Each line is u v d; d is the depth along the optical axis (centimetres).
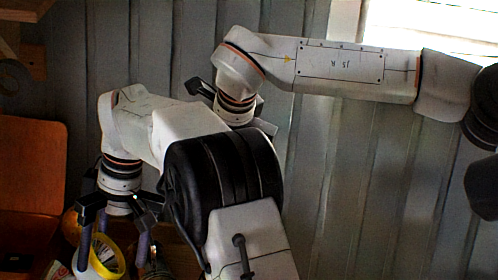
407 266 167.7
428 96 107.0
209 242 70.6
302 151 155.5
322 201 161.5
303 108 151.1
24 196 153.6
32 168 152.3
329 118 152.0
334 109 151.9
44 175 152.5
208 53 146.4
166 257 148.6
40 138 150.8
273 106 151.1
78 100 151.4
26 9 124.3
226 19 143.2
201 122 80.4
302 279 169.9
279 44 109.8
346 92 110.2
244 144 72.7
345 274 169.2
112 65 147.9
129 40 145.9
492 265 167.1
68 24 144.4
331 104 150.6
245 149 72.2
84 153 156.7
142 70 148.2
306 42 109.7
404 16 160.9
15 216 154.4
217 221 69.3
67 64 148.0
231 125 119.0
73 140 155.4
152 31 144.6
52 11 143.3
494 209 65.0
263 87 149.3
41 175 152.5
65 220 152.3
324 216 163.0
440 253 166.0
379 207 161.1
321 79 108.8
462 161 155.8
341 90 109.4
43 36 146.0
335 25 142.6
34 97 151.3
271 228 70.7
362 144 154.5
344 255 166.8
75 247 159.3
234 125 119.0
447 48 151.0
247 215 70.4
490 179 64.4
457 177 157.4
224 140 72.9
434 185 158.4
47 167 152.1
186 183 70.0
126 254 148.6
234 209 70.3
